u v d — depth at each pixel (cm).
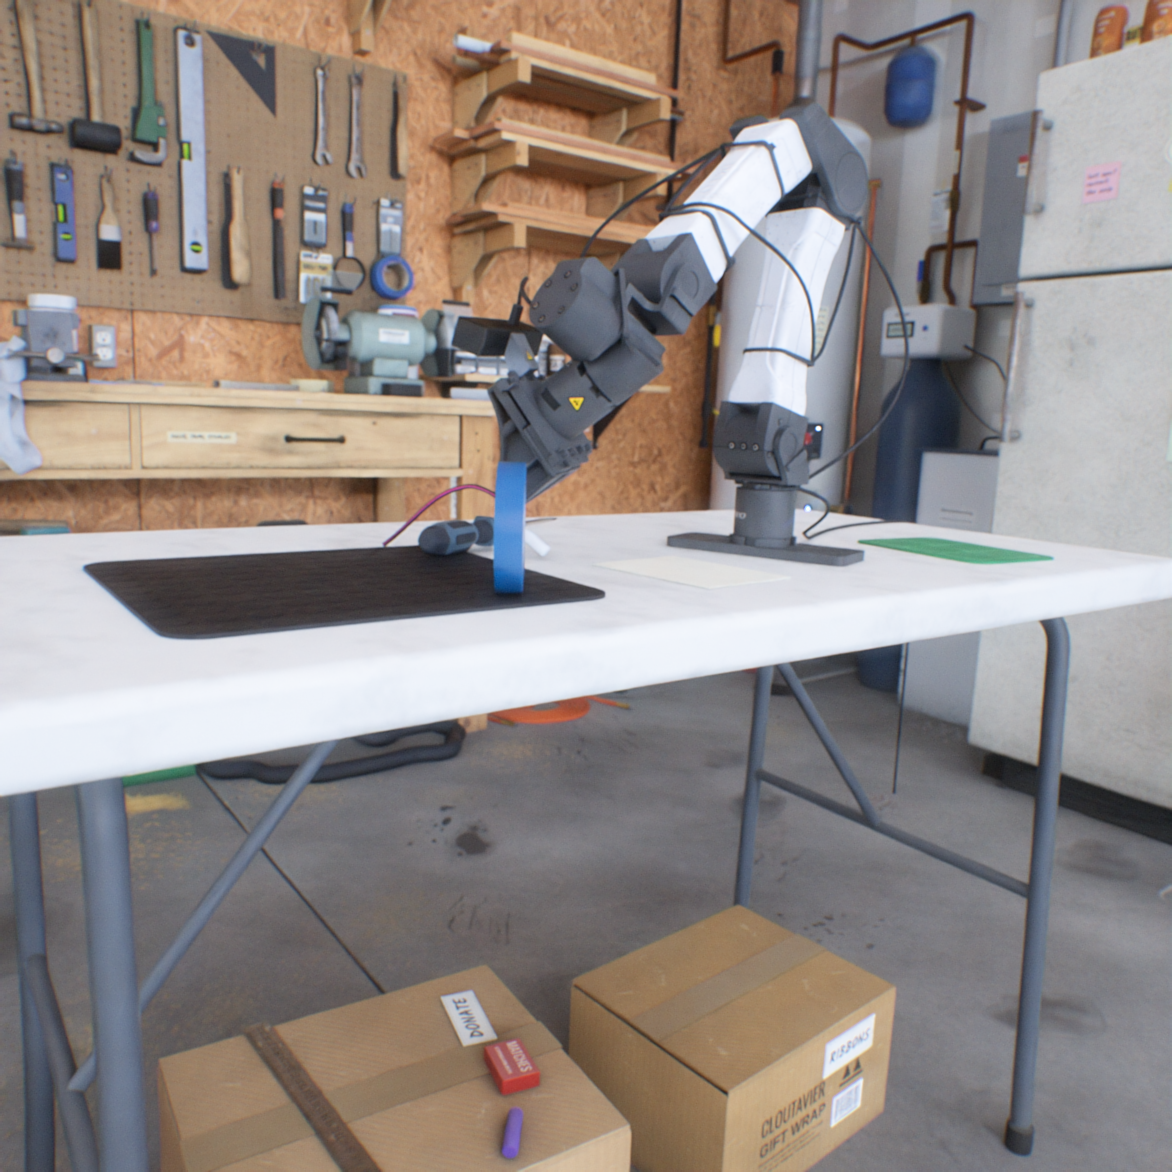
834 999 120.5
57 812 207.6
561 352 314.7
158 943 159.4
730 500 341.8
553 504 343.4
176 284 258.6
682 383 369.1
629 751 258.0
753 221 90.4
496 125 268.9
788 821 217.5
